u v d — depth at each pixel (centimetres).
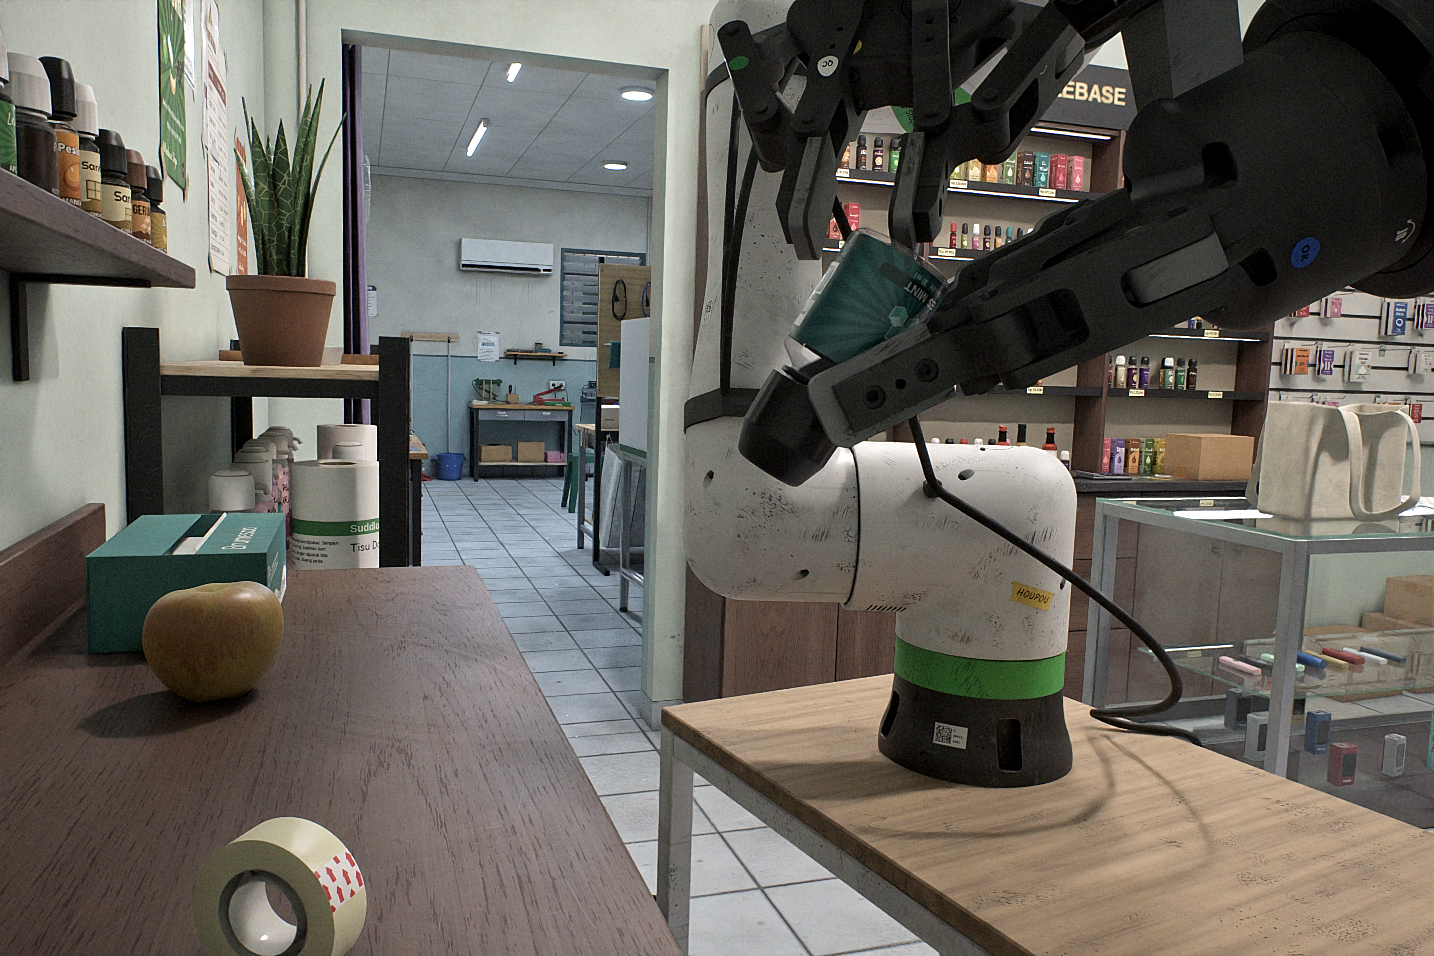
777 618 312.9
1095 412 371.1
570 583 570.0
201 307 172.5
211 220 183.3
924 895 64.2
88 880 43.1
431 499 888.5
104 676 69.8
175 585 76.0
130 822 48.4
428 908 41.7
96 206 66.0
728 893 240.2
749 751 85.1
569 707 365.8
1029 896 62.9
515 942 39.5
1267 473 199.3
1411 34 26.9
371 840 47.4
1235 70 29.5
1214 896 63.6
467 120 802.1
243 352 131.7
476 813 50.6
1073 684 349.9
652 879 245.6
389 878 44.0
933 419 364.0
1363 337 420.7
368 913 41.2
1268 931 59.7
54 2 89.7
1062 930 59.1
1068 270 25.9
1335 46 28.5
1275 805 77.6
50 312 88.2
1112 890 63.9
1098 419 369.6
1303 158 27.6
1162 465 382.7
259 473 140.1
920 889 64.5
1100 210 29.2
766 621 311.9
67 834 47.1
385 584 100.5
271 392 120.2
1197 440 358.4
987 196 359.2
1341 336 417.1
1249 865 67.8
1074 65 36.4
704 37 324.1
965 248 347.4
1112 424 387.9
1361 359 413.7
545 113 771.4
